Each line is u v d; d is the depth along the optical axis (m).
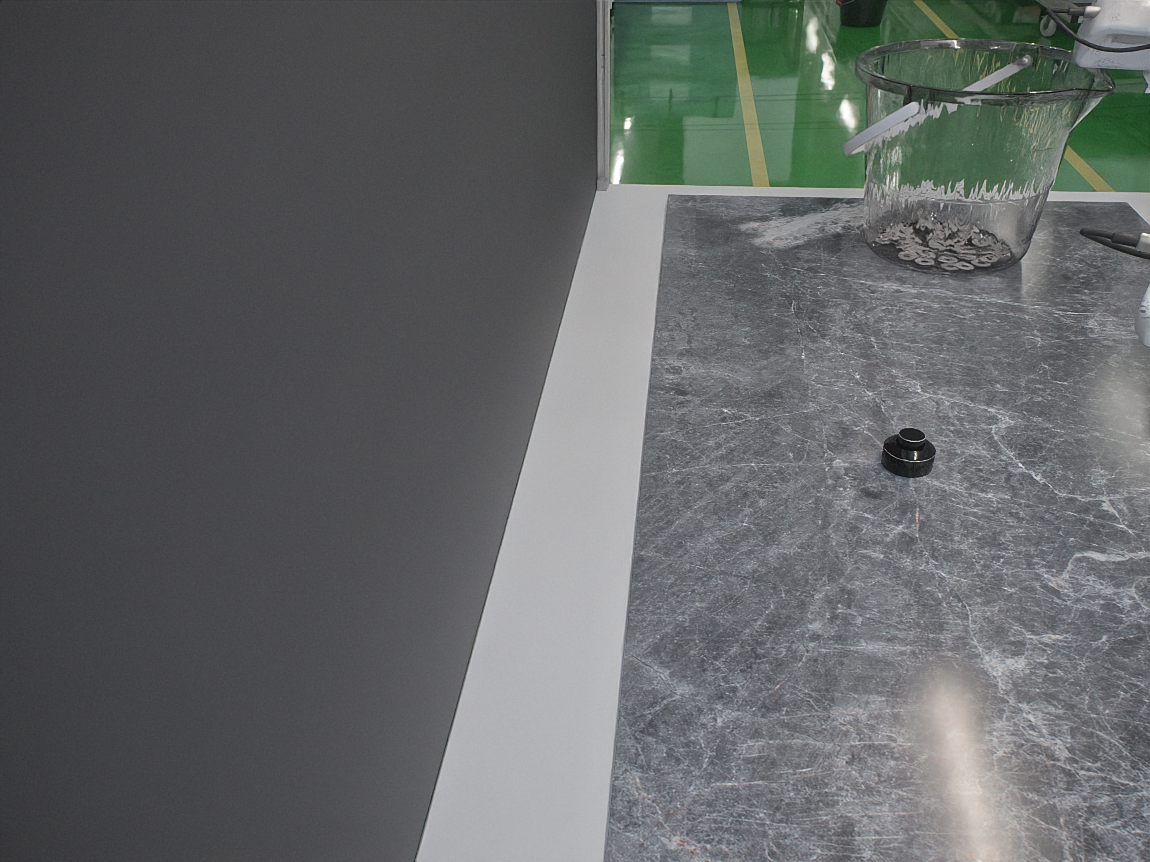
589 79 1.570
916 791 0.710
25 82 0.248
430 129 0.628
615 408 1.152
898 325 1.309
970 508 0.981
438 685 0.718
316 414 0.452
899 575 0.900
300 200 0.423
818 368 1.217
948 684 0.792
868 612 0.861
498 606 0.877
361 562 0.528
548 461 1.064
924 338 1.277
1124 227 1.574
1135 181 4.065
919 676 0.799
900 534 0.948
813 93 5.282
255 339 0.385
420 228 0.615
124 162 0.292
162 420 0.319
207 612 0.355
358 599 0.525
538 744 0.751
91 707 0.288
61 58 0.261
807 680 0.797
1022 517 0.968
